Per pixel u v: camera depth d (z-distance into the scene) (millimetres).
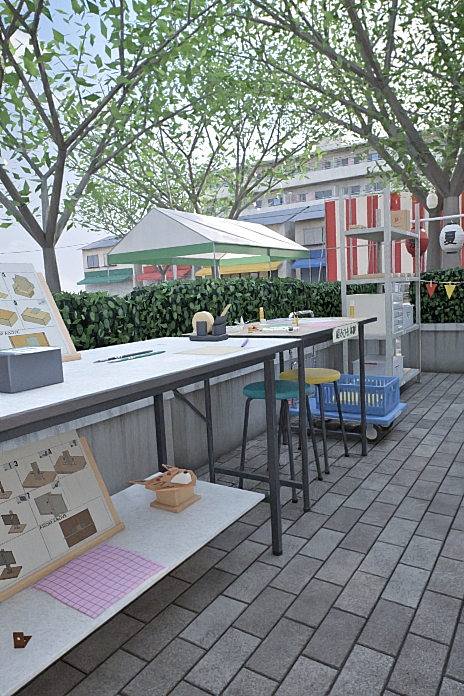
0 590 1101
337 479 2215
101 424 1909
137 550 1273
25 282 1376
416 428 2917
